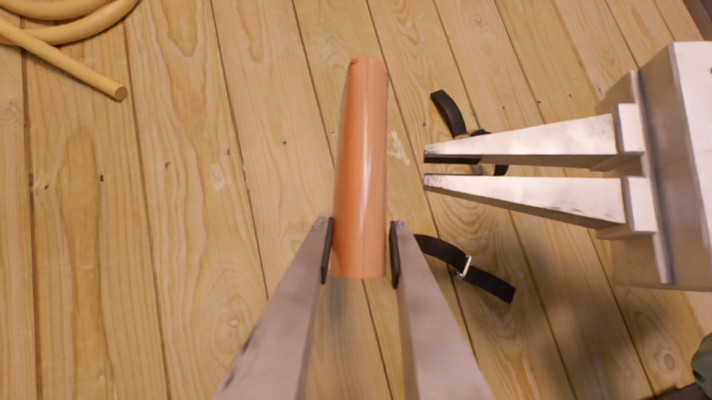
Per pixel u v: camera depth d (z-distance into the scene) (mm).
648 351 367
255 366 80
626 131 153
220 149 342
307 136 362
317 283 109
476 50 433
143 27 362
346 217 127
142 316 292
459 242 361
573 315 362
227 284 311
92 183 313
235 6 388
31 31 323
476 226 369
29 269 287
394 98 393
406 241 129
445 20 437
